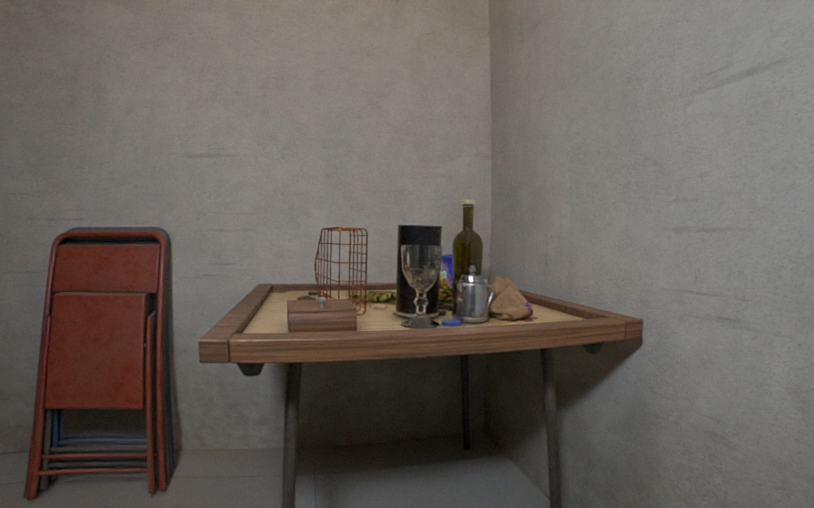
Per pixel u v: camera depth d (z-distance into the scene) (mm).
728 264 645
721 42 632
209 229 1403
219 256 1416
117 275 1220
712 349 672
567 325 771
